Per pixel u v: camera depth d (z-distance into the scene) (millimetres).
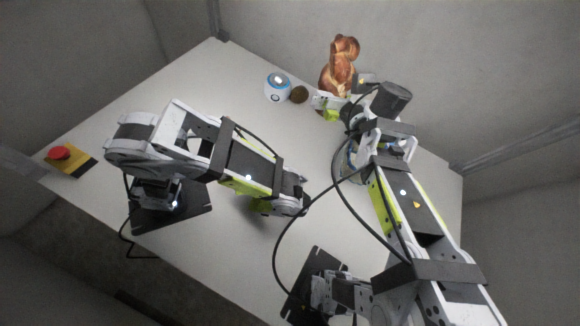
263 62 936
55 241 1167
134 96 711
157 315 1123
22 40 817
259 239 593
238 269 547
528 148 675
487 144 934
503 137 877
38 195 1156
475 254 1107
